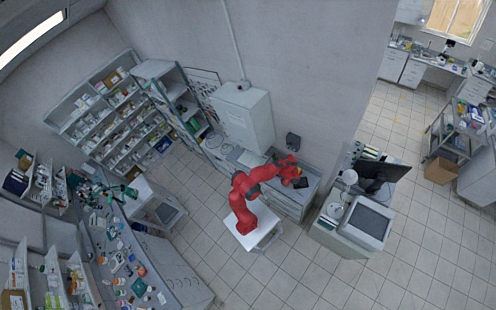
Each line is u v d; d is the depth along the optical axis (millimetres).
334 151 1170
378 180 1263
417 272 1477
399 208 1960
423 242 1638
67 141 1818
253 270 1944
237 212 1194
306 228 2117
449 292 1217
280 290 1754
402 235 1766
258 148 1389
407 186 2090
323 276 1748
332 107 902
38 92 1449
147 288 1172
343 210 1482
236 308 1711
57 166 1972
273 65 938
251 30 830
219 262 2068
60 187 1633
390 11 412
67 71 1659
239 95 1164
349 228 1223
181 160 3256
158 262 1531
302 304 1619
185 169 3101
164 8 1057
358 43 568
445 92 2930
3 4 213
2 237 659
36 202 1256
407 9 2232
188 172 3045
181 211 2447
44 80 1459
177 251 2241
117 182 2519
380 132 2711
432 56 2593
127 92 2356
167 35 1330
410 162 2276
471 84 2094
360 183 1542
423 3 2103
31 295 595
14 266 547
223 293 1835
